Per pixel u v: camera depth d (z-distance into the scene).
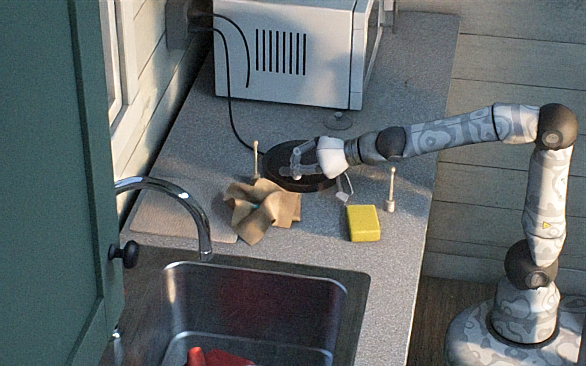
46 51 1.219
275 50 2.938
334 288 2.492
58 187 1.297
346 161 2.657
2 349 1.194
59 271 1.331
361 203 2.704
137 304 2.423
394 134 2.608
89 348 1.444
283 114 2.998
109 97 2.549
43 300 1.292
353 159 2.645
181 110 3.008
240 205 2.614
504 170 3.689
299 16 2.877
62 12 1.252
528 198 2.617
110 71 2.519
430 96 3.070
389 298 2.447
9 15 1.118
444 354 2.818
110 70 2.518
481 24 3.442
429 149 2.595
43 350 1.310
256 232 2.591
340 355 2.310
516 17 3.412
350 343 2.335
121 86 2.576
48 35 1.219
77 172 1.352
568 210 3.726
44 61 1.216
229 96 2.967
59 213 1.309
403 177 2.785
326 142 2.660
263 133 2.928
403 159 2.844
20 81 1.160
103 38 2.479
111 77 2.527
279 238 2.600
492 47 3.474
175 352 2.568
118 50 2.530
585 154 3.611
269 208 2.592
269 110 3.012
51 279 1.308
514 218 3.776
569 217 3.738
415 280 2.492
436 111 3.014
